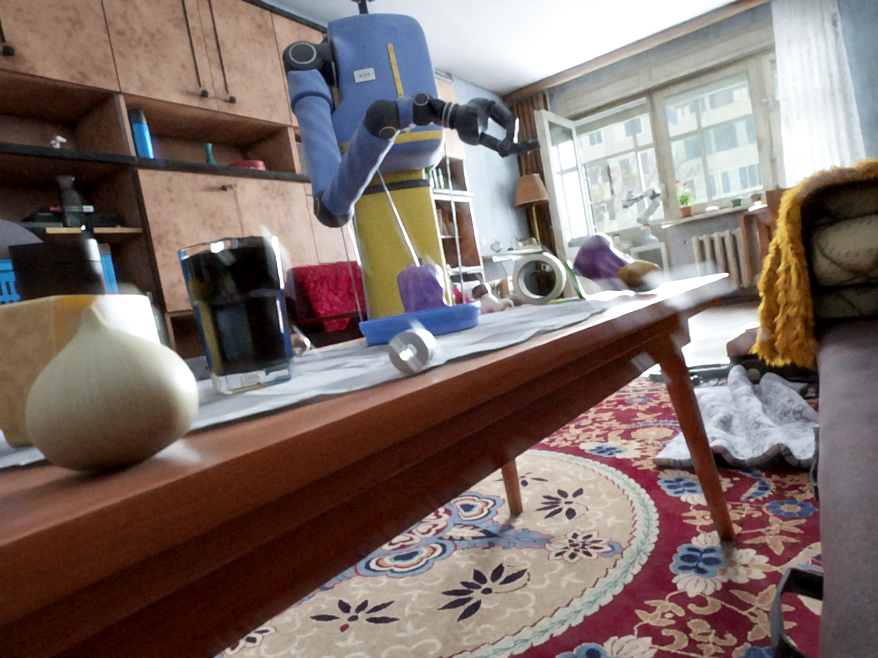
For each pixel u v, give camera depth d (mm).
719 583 939
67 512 203
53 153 2007
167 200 2355
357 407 315
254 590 313
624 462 1594
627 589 970
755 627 817
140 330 482
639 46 5237
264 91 2844
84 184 2443
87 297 418
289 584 331
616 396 2415
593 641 851
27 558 185
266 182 2790
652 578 990
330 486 305
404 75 1855
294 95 1776
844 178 977
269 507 275
